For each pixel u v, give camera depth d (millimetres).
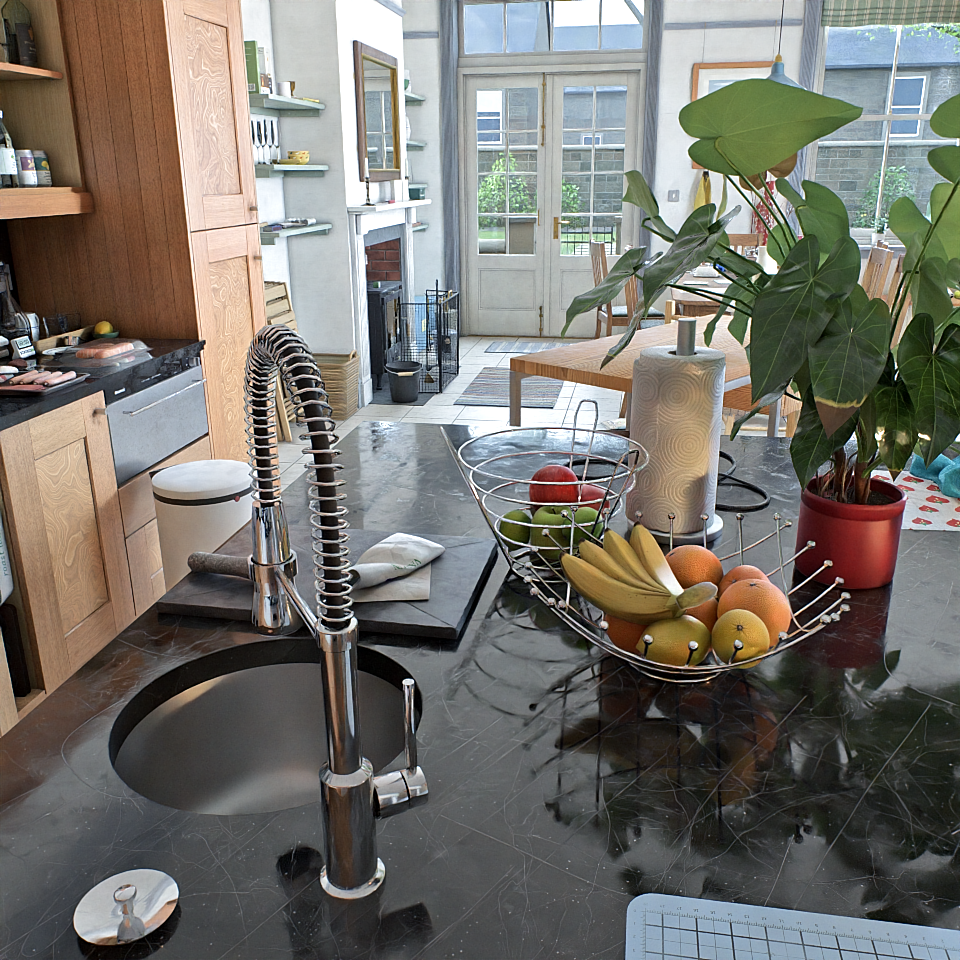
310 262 5664
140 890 717
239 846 772
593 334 8277
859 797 825
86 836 785
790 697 982
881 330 944
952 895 713
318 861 754
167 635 1126
